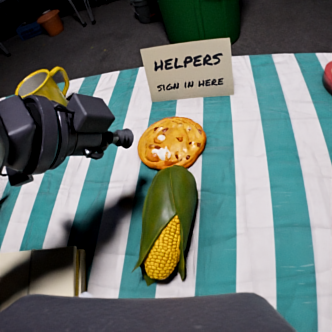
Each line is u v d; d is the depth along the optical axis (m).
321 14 1.730
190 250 0.303
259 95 0.408
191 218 0.288
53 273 0.290
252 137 0.367
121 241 0.330
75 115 0.212
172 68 0.413
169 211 0.274
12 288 0.290
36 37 2.866
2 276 0.303
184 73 0.414
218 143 0.376
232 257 0.285
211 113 0.411
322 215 0.281
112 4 2.769
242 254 0.284
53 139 0.186
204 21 1.490
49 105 0.189
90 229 0.351
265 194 0.316
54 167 0.210
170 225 0.269
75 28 2.623
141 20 2.198
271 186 0.320
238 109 0.402
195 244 0.305
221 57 0.385
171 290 0.282
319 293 0.236
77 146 0.225
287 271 0.260
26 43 2.861
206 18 1.471
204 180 0.349
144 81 0.500
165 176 0.297
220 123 0.395
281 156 0.339
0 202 0.425
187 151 0.362
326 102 0.367
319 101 0.372
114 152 0.417
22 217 0.393
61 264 0.294
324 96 0.375
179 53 0.395
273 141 0.354
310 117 0.360
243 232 0.298
